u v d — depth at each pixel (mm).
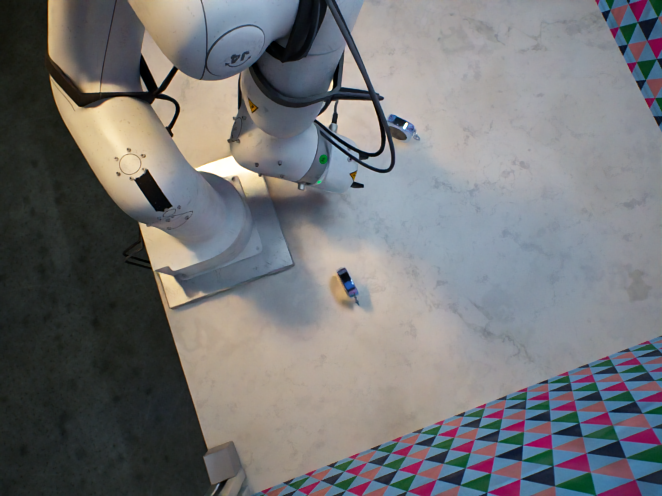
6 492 1297
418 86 738
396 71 742
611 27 750
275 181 712
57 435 1321
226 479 610
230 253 631
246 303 682
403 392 662
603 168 717
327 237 698
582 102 735
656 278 690
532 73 742
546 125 728
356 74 741
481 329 677
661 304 684
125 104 419
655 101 718
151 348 1361
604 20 758
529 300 684
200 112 729
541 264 693
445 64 744
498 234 700
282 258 675
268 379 665
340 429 654
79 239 1412
